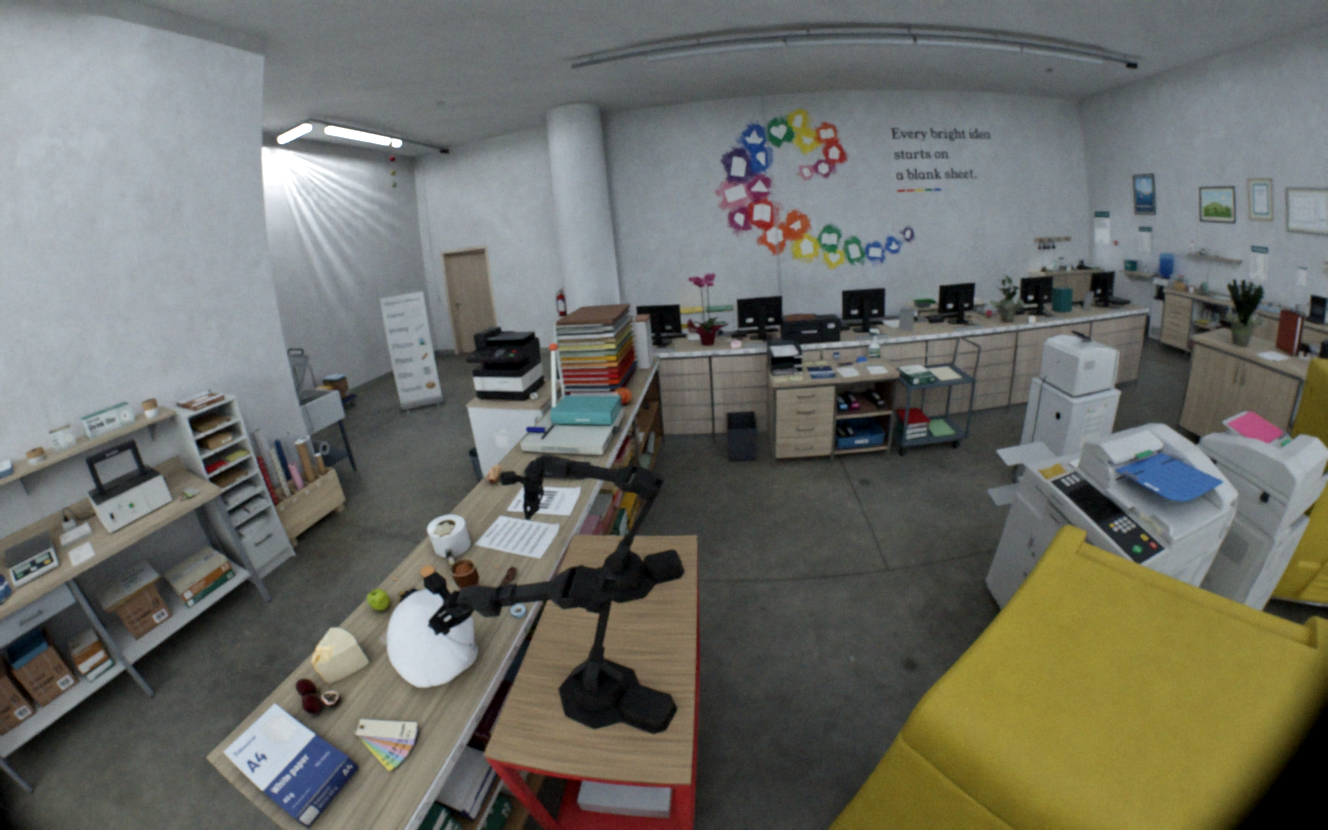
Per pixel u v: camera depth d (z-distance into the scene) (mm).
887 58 4633
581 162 6423
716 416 3908
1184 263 3066
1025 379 3151
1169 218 3297
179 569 1508
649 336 3801
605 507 2181
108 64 1306
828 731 1101
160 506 1418
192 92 2010
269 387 2749
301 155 5311
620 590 1177
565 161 6438
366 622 1030
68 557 766
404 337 5407
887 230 6370
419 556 1404
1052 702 267
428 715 726
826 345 3569
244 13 2114
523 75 4869
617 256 7448
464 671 890
